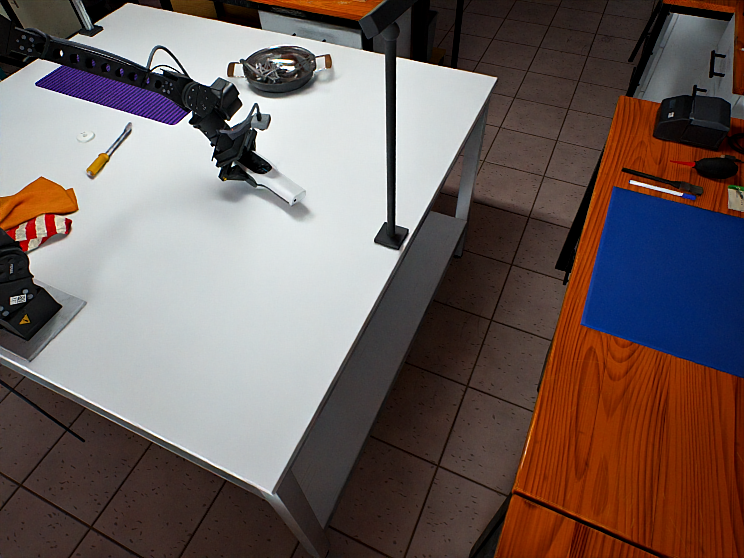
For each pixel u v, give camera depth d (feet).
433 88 4.848
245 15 8.380
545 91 9.354
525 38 10.585
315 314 3.272
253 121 3.599
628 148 4.347
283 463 2.686
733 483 2.639
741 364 3.050
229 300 3.365
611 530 2.525
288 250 3.623
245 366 3.054
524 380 5.777
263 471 2.664
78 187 4.126
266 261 3.565
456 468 5.195
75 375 3.055
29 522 5.010
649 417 2.873
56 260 3.638
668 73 6.883
